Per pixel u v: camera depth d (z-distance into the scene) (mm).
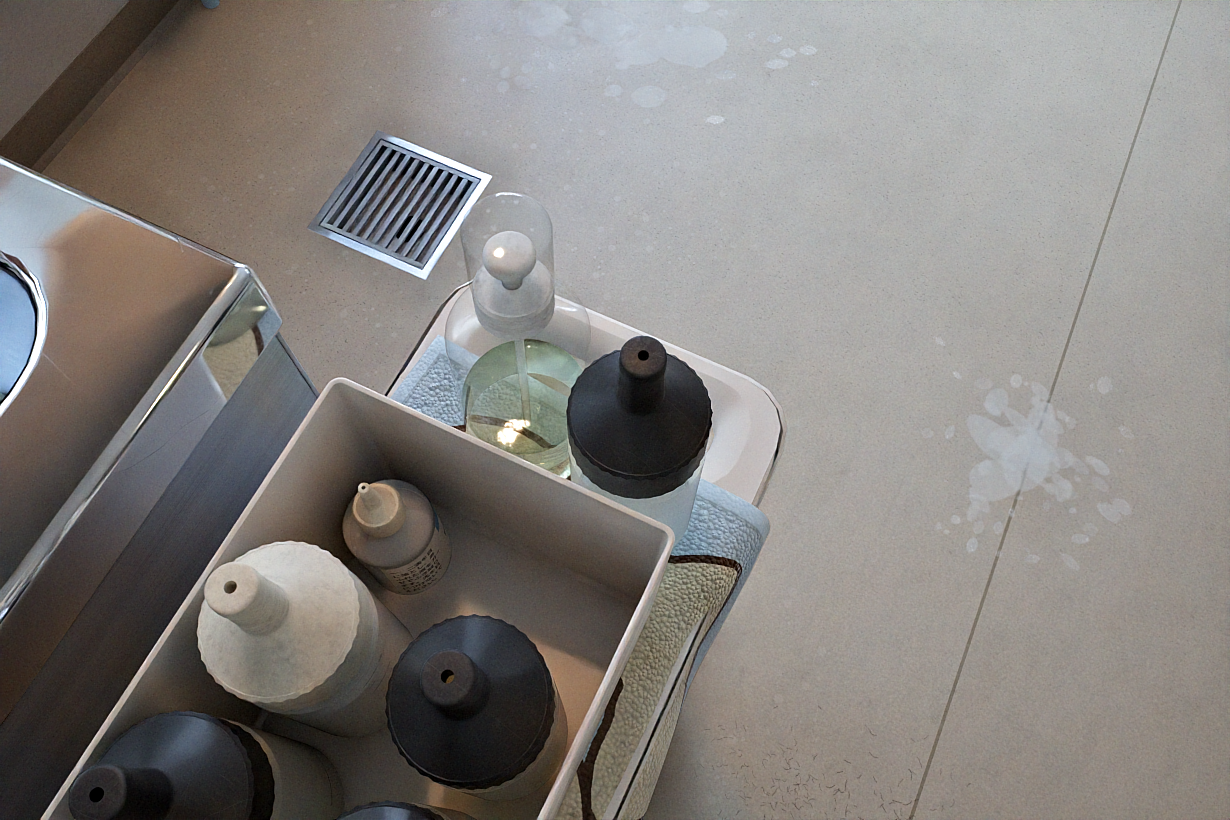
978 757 1134
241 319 418
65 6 1403
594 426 395
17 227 419
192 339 398
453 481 465
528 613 497
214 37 1576
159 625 468
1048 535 1241
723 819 1108
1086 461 1282
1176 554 1231
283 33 1582
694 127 1504
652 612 497
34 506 369
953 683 1168
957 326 1363
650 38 1575
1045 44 1569
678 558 508
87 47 1465
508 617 496
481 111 1520
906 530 1244
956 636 1190
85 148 1487
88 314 402
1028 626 1195
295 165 1479
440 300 1385
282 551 373
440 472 462
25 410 385
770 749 1138
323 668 358
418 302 1384
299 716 389
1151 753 1136
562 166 1478
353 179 1471
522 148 1492
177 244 416
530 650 361
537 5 1604
